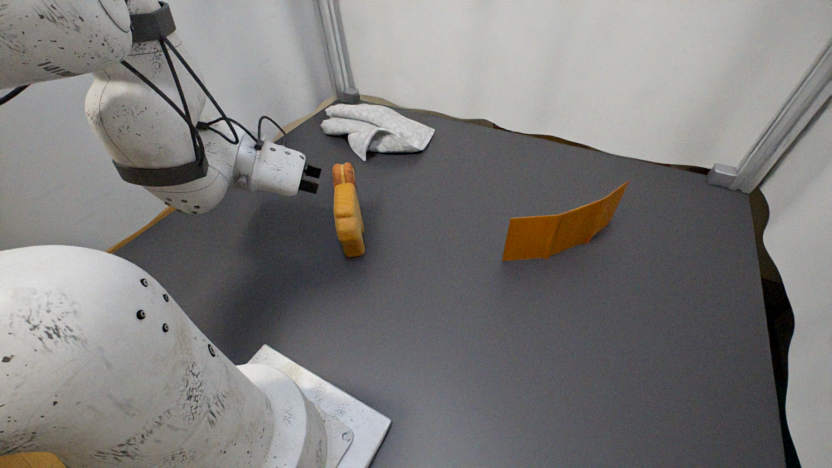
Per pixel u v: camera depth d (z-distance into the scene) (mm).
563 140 859
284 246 526
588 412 347
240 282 483
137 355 141
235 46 612
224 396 202
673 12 482
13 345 113
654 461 316
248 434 228
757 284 439
